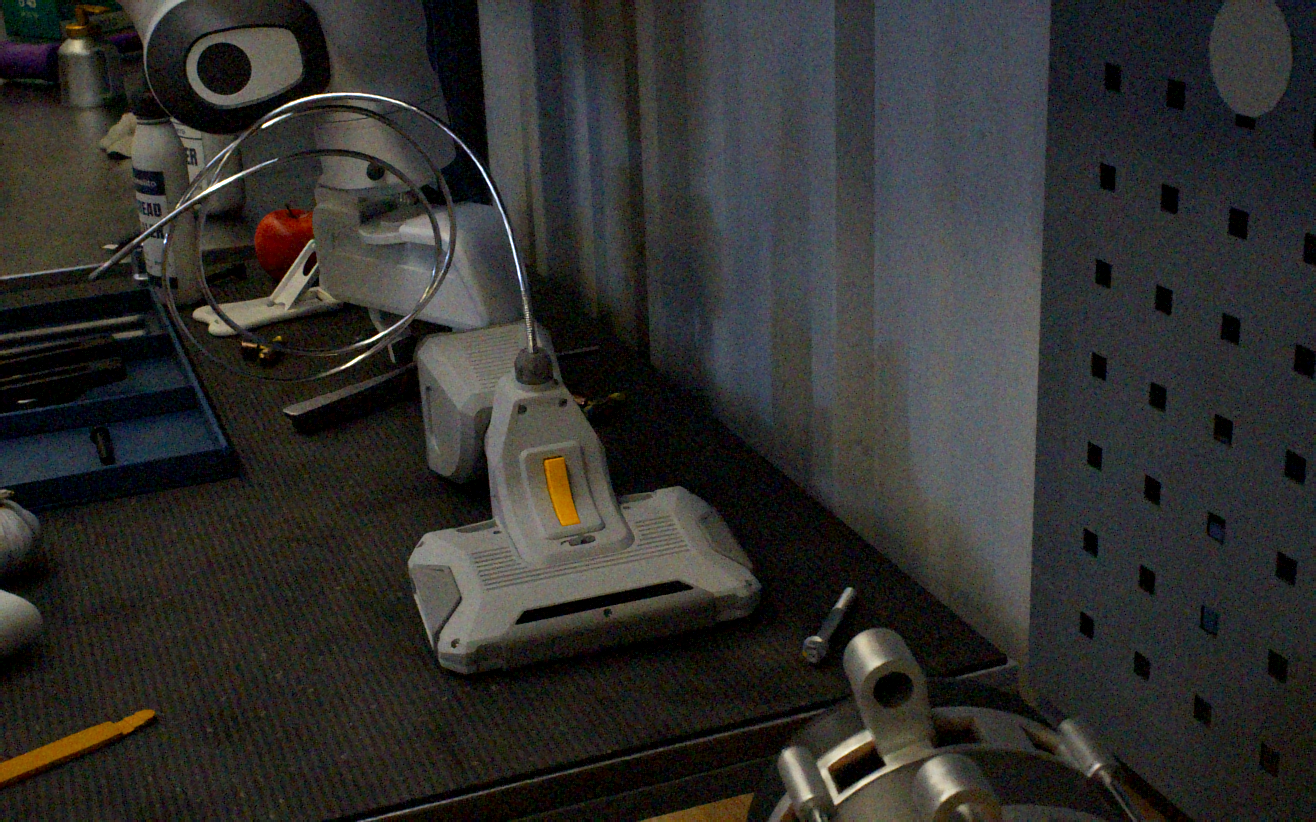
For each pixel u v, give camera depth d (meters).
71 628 0.940
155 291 1.435
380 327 1.283
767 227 1.123
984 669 0.867
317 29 1.125
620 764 0.805
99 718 0.852
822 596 0.939
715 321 1.211
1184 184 0.644
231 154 0.996
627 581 0.898
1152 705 0.716
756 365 1.175
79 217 1.756
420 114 0.967
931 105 0.895
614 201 1.385
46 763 0.810
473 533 0.939
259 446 1.170
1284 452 0.617
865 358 1.013
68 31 2.278
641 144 1.250
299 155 1.008
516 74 1.550
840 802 0.560
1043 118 0.809
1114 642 0.735
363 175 1.168
